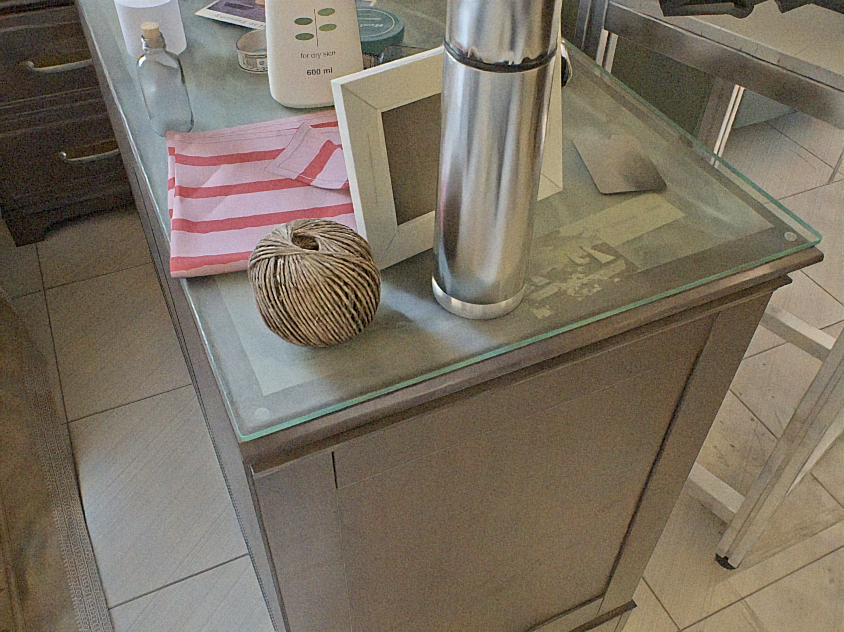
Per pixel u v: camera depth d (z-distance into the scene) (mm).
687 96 1874
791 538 1307
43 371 1519
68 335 1608
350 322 510
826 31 828
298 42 720
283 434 498
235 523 1305
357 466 576
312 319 497
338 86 510
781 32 824
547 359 586
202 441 1424
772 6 872
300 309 492
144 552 1264
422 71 540
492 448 657
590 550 920
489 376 547
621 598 1084
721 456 1424
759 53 811
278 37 719
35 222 1784
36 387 1494
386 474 611
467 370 540
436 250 540
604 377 650
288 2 695
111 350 1580
